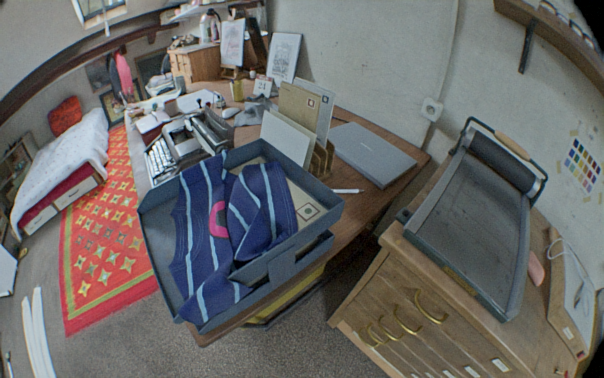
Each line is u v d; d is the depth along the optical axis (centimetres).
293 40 100.0
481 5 27.6
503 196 40.4
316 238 46.8
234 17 111.5
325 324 98.0
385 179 60.4
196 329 32.9
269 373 80.1
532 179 33.2
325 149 57.8
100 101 245.9
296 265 39.9
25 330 48.6
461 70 48.7
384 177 61.1
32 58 73.4
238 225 36.0
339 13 72.1
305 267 44.3
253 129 84.9
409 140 81.4
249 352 87.5
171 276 31.2
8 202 140.4
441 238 33.0
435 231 34.2
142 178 65.0
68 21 80.1
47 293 83.9
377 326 57.9
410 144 79.4
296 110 55.7
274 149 48.0
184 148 59.0
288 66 110.1
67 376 46.8
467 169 47.9
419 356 45.5
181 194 43.4
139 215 39.0
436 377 40.9
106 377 60.4
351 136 77.0
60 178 128.8
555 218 33.0
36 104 148.8
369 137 77.0
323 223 35.9
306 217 39.2
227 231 35.0
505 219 34.9
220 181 43.4
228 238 33.9
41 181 122.1
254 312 37.7
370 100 87.4
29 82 94.6
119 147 222.3
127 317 91.6
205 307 26.1
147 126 78.2
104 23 133.1
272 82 108.3
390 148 72.3
